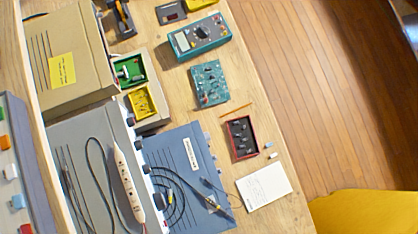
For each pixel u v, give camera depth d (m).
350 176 1.835
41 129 0.346
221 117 1.093
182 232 0.894
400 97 1.909
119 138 0.583
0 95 0.303
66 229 0.324
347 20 1.985
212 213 0.902
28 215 0.287
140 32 1.138
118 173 0.574
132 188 0.557
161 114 0.998
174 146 0.930
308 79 1.922
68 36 0.636
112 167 0.575
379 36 1.971
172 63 1.121
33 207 0.288
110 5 1.130
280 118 1.886
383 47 1.959
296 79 1.921
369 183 1.828
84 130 0.585
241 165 1.070
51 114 0.646
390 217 0.974
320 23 1.978
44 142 0.343
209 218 0.900
